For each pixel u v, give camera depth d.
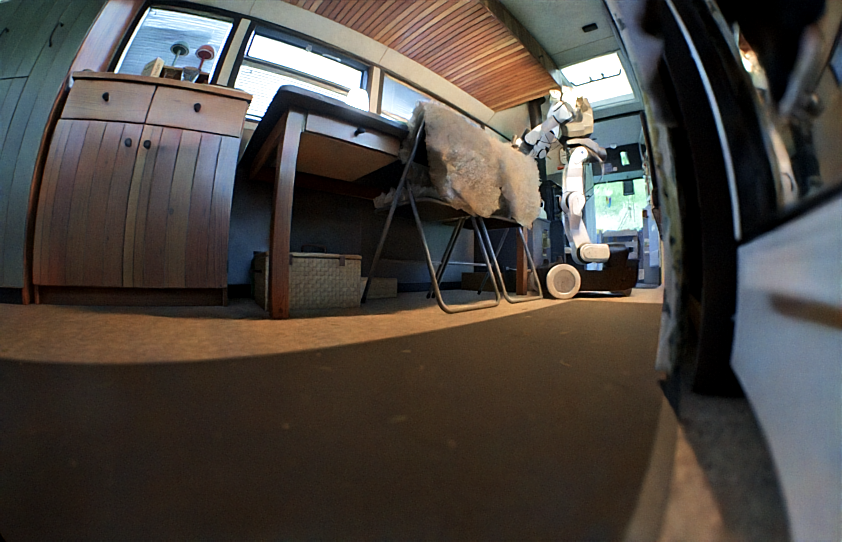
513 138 1.987
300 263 1.031
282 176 0.821
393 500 0.147
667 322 0.303
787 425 0.061
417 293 2.010
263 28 1.275
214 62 1.114
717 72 0.159
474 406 0.294
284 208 0.831
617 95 2.553
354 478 0.167
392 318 0.924
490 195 1.277
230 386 0.288
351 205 1.795
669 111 0.218
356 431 0.234
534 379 0.368
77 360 0.212
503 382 0.364
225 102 0.900
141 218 0.705
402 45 1.799
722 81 0.155
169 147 0.760
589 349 0.498
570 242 1.843
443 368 0.426
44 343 0.197
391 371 0.407
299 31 1.431
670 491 0.118
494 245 2.517
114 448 0.107
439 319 0.921
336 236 1.722
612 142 3.639
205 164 0.875
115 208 0.624
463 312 1.086
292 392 0.303
